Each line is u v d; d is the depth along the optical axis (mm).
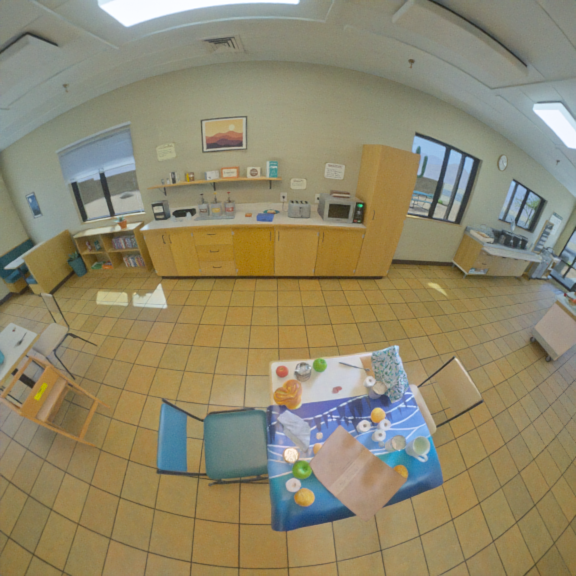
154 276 2832
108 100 1447
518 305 2465
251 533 629
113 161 1992
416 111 1853
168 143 2039
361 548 521
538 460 575
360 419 756
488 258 2779
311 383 924
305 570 433
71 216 2364
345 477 542
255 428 949
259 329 2130
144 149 2021
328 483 526
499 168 2143
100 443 886
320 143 2221
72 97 1078
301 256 2609
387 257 2676
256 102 1858
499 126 1560
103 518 454
